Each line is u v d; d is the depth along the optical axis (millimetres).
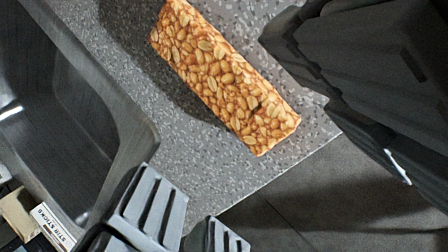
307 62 53
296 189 1432
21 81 620
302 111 182
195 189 285
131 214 64
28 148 645
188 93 228
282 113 174
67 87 684
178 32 186
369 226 1295
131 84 261
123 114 287
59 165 664
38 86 682
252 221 1741
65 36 278
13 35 504
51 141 682
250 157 225
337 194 1311
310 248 1584
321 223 1450
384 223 1241
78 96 673
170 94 239
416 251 1213
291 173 1401
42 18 291
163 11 184
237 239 93
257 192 1593
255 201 1638
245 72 176
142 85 253
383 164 67
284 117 174
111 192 400
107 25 241
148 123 270
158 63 230
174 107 244
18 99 656
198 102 227
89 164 703
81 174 681
